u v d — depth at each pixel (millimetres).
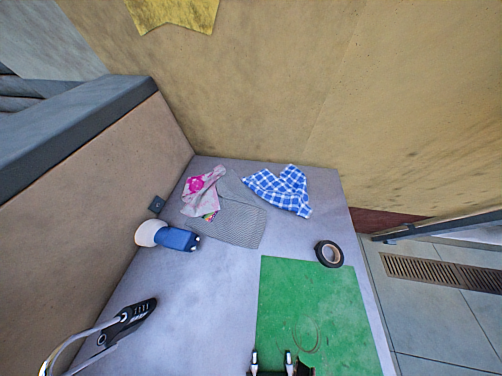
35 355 175
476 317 766
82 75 313
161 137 336
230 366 204
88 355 212
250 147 433
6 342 153
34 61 302
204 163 455
